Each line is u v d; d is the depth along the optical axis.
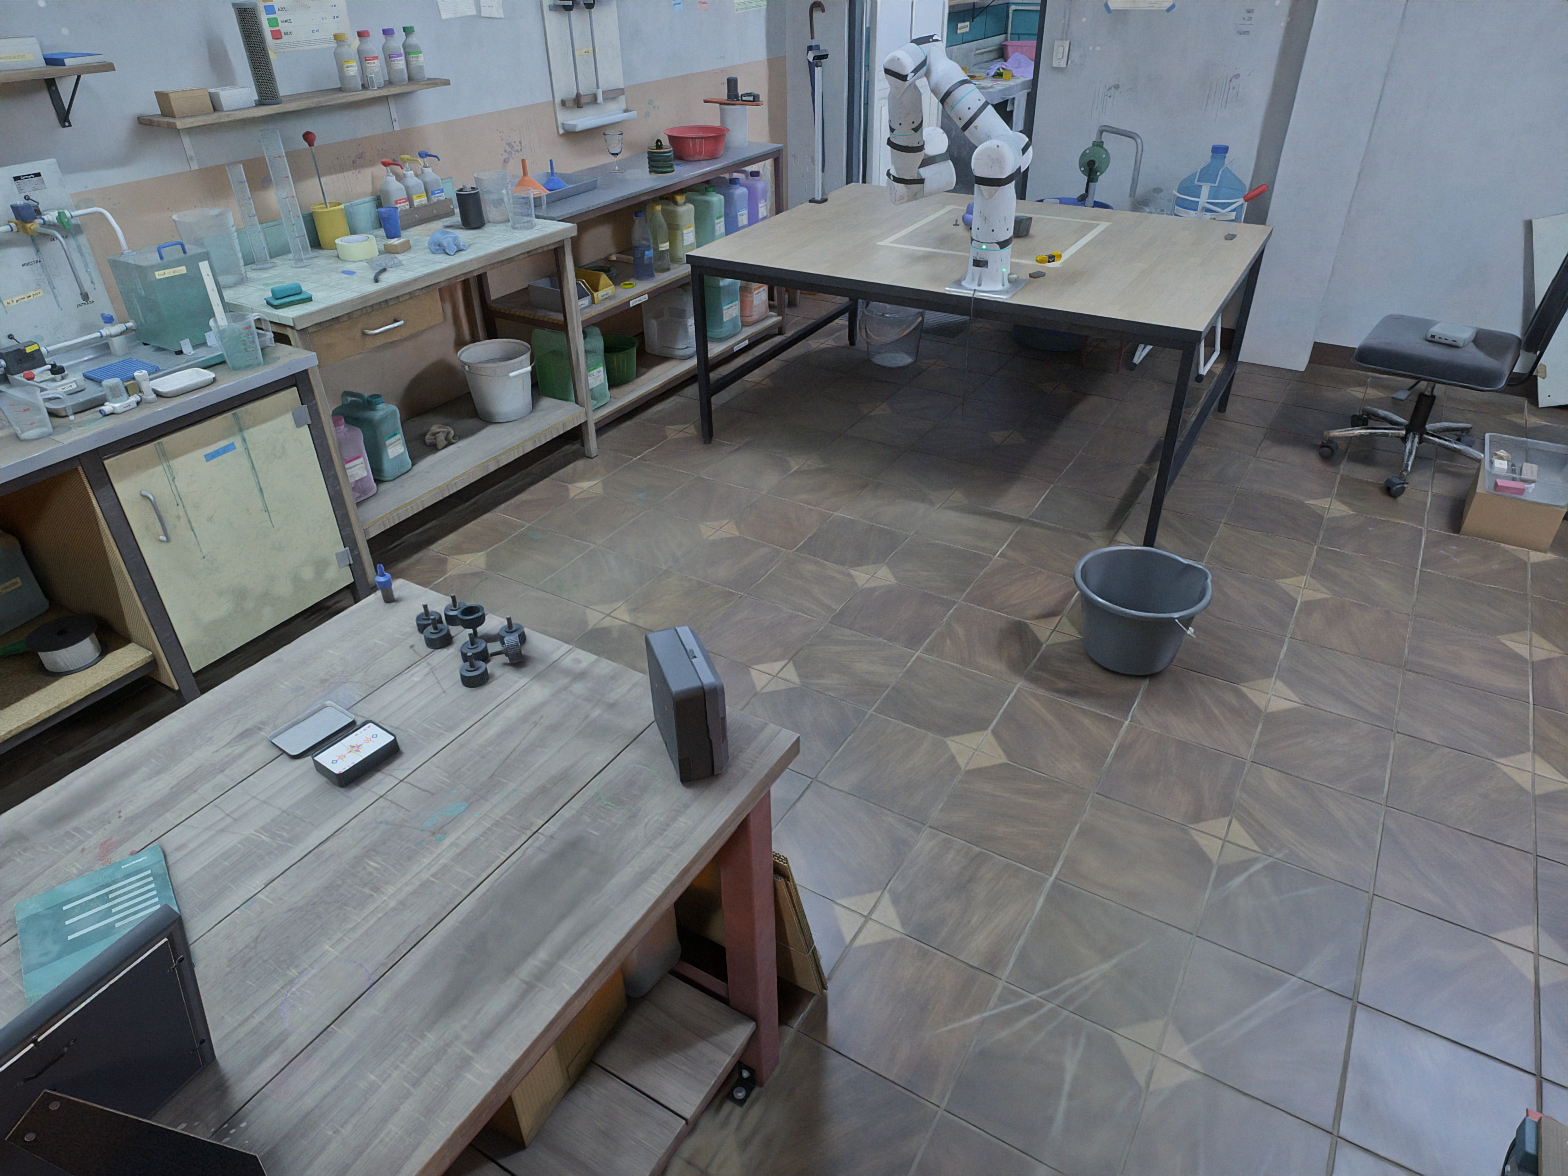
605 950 1.097
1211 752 2.442
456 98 3.525
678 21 4.391
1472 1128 1.676
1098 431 3.987
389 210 3.264
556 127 3.952
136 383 2.335
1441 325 3.444
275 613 2.706
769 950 1.594
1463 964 1.939
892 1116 1.707
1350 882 2.107
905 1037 1.828
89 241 2.667
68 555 2.464
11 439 2.144
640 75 4.280
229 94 2.746
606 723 1.410
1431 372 3.334
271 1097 0.963
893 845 2.210
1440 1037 1.816
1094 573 2.780
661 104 4.442
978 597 3.017
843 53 4.994
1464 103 3.853
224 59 2.833
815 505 3.511
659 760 1.346
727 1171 1.636
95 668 2.427
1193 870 2.139
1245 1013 1.858
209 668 2.780
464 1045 1.006
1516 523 3.182
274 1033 1.019
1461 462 3.715
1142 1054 1.794
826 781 2.379
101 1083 0.838
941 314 5.190
